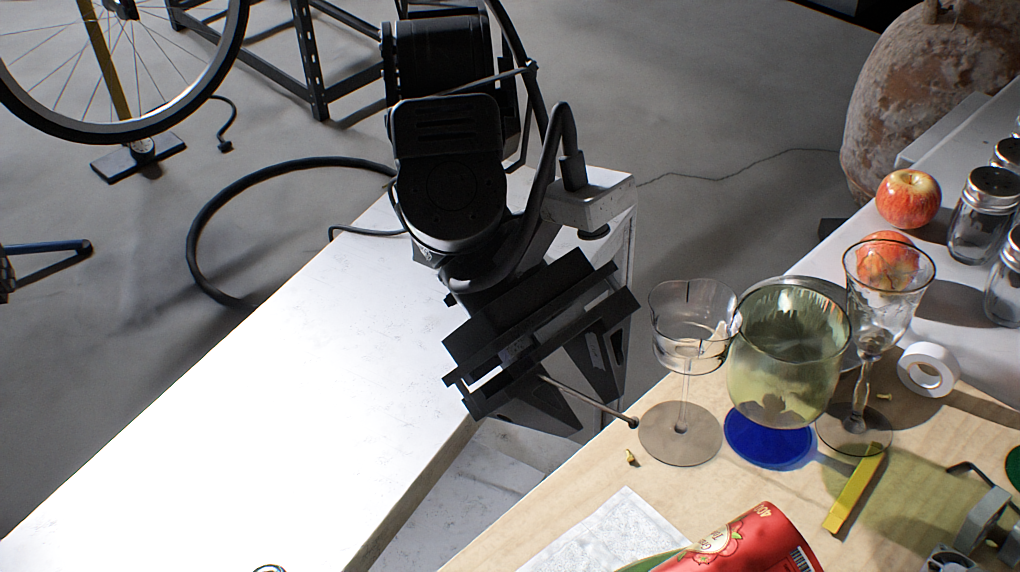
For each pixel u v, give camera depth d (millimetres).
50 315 2454
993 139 1416
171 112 2467
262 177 2855
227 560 1033
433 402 1184
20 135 3065
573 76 3208
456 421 1161
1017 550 840
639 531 893
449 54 557
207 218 2721
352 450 1135
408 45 557
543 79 3201
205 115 3112
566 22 3480
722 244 2563
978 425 974
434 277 1350
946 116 1497
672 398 1014
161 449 1146
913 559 867
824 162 2812
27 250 2553
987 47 1895
